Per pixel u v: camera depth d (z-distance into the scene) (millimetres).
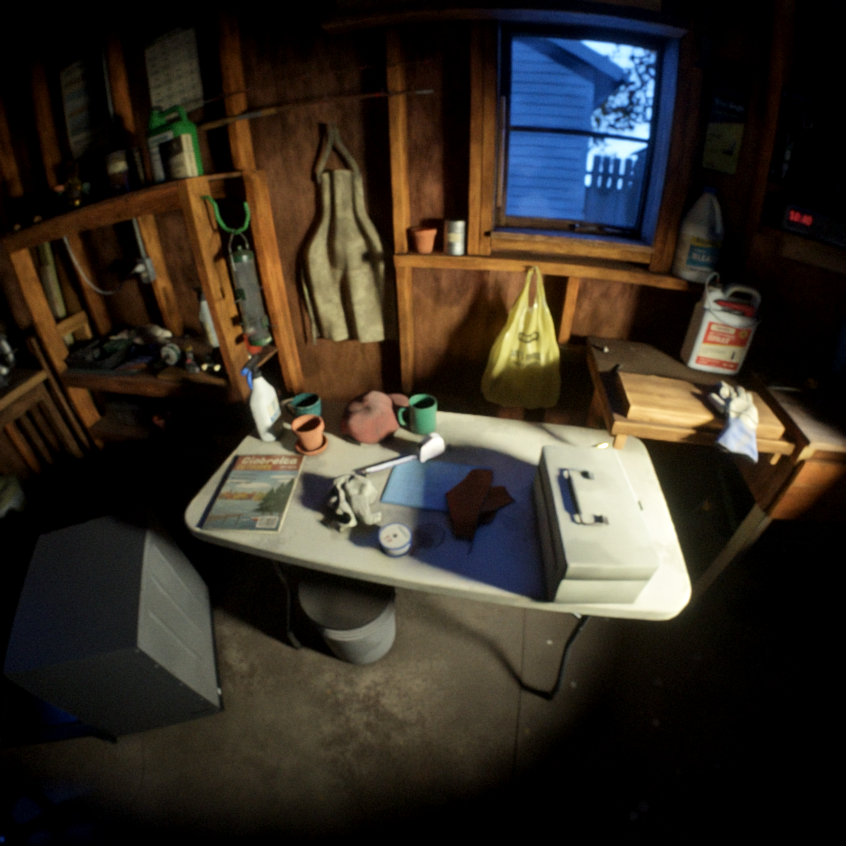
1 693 954
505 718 1098
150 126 965
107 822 713
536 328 1284
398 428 1156
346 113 1109
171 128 941
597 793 870
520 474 990
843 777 650
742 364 1086
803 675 1010
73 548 962
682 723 997
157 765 910
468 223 1191
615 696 1116
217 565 1595
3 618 1227
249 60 1023
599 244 1114
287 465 1026
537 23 850
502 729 1069
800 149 755
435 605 1454
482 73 905
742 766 825
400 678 1223
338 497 884
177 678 882
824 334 1048
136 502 1895
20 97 1105
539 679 1196
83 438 1717
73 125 1205
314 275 1442
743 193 964
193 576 1319
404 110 1054
